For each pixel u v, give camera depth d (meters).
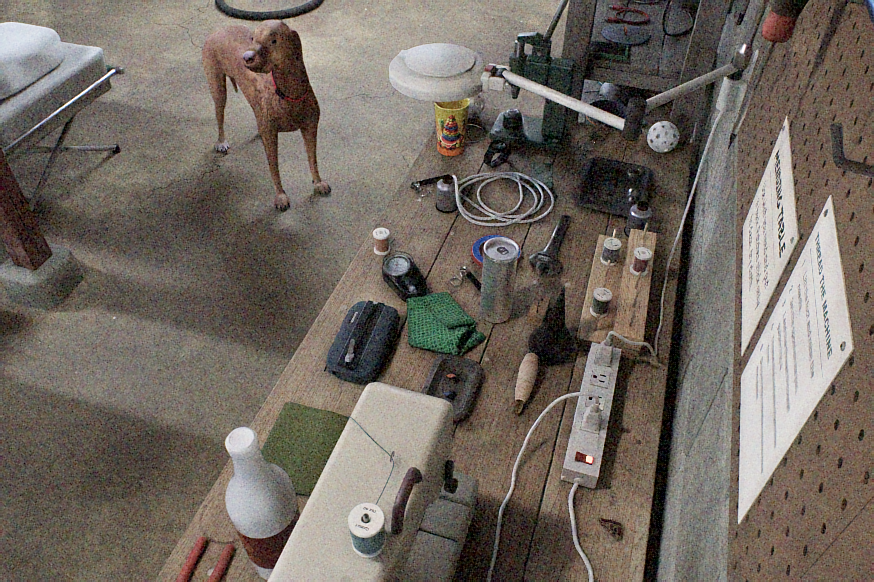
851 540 0.324
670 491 1.002
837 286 0.421
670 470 1.047
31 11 4.110
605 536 0.963
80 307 2.331
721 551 0.646
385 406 0.769
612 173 1.587
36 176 2.877
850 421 0.358
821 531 0.362
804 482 0.404
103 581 1.666
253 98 2.460
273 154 2.592
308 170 2.919
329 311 1.270
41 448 1.932
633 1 2.023
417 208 1.493
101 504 1.812
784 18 0.560
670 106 2.341
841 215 0.448
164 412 2.027
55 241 2.576
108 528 1.764
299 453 1.046
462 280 1.329
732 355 0.805
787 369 0.484
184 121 3.197
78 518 1.783
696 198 1.536
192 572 0.919
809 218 0.521
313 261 2.509
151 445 1.945
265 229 2.636
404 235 1.427
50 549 1.721
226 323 2.285
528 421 1.101
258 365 2.159
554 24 1.501
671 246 1.412
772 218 0.636
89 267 2.475
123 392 2.077
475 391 1.126
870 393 0.342
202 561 0.930
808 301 0.472
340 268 2.483
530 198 1.523
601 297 1.219
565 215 1.468
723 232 1.071
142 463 1.903
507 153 1.631
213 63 2.664
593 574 0.924
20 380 2.104
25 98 2.356
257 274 2.456
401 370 1.173
